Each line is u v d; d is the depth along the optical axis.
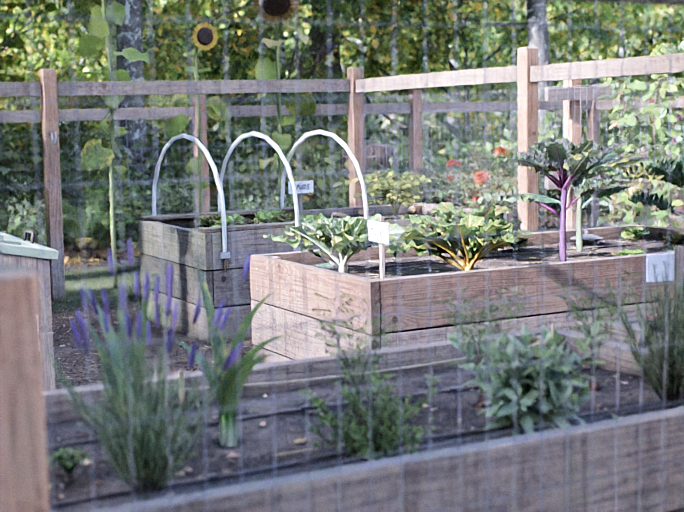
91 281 8.493
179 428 1.874
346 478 1.891
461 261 4.508
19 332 1.304
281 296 4.708
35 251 3.633
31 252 3.627
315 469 2.119
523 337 2.246
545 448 2.071
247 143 13.112
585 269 4.505
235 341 2.235
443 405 2.549
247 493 1.812
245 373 2.199
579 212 5.300
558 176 4.819
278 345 4.767
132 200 9.947
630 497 2.173
